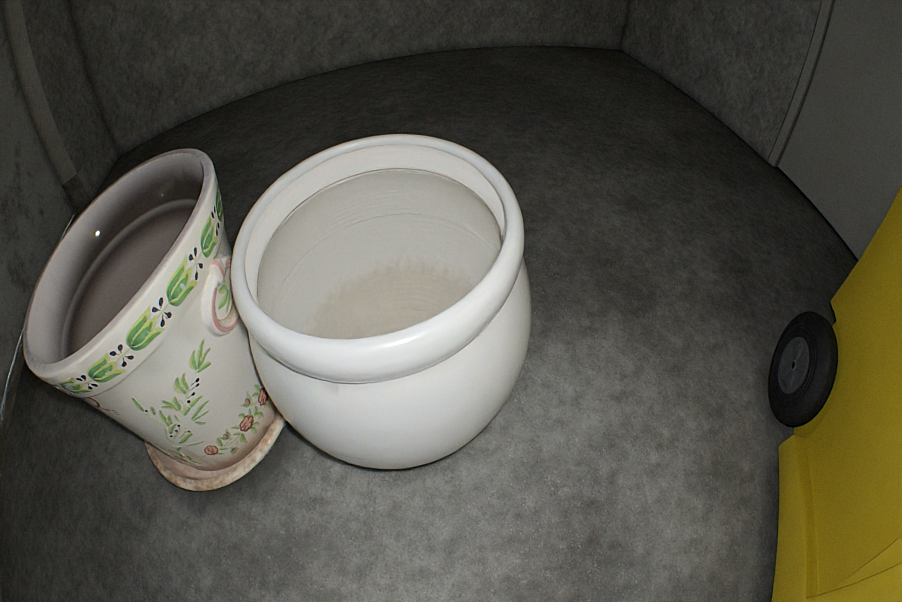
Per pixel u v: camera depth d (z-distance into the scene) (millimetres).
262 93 1408
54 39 553
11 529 280
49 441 453
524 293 415
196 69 1203
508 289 341
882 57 464
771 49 938
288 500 487
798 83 882
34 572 260
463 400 357
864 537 223
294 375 327
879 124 593
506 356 384
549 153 1027
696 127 1257
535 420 574
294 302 549
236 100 1400
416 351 293
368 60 1534
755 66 1053
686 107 1381
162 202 436
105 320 400
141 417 318
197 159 379
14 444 410
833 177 882
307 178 462
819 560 295
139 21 887
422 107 1200
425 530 475
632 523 473
